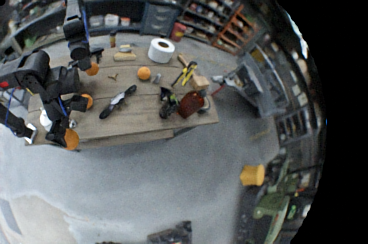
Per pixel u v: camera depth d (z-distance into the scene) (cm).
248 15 92.0
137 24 171.6
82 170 114.4
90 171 115.8
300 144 105.2
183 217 116.1
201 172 136.0
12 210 65.3
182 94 64.3
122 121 53.6
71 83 20.9
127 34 186.6
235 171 145.8
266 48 181.1
